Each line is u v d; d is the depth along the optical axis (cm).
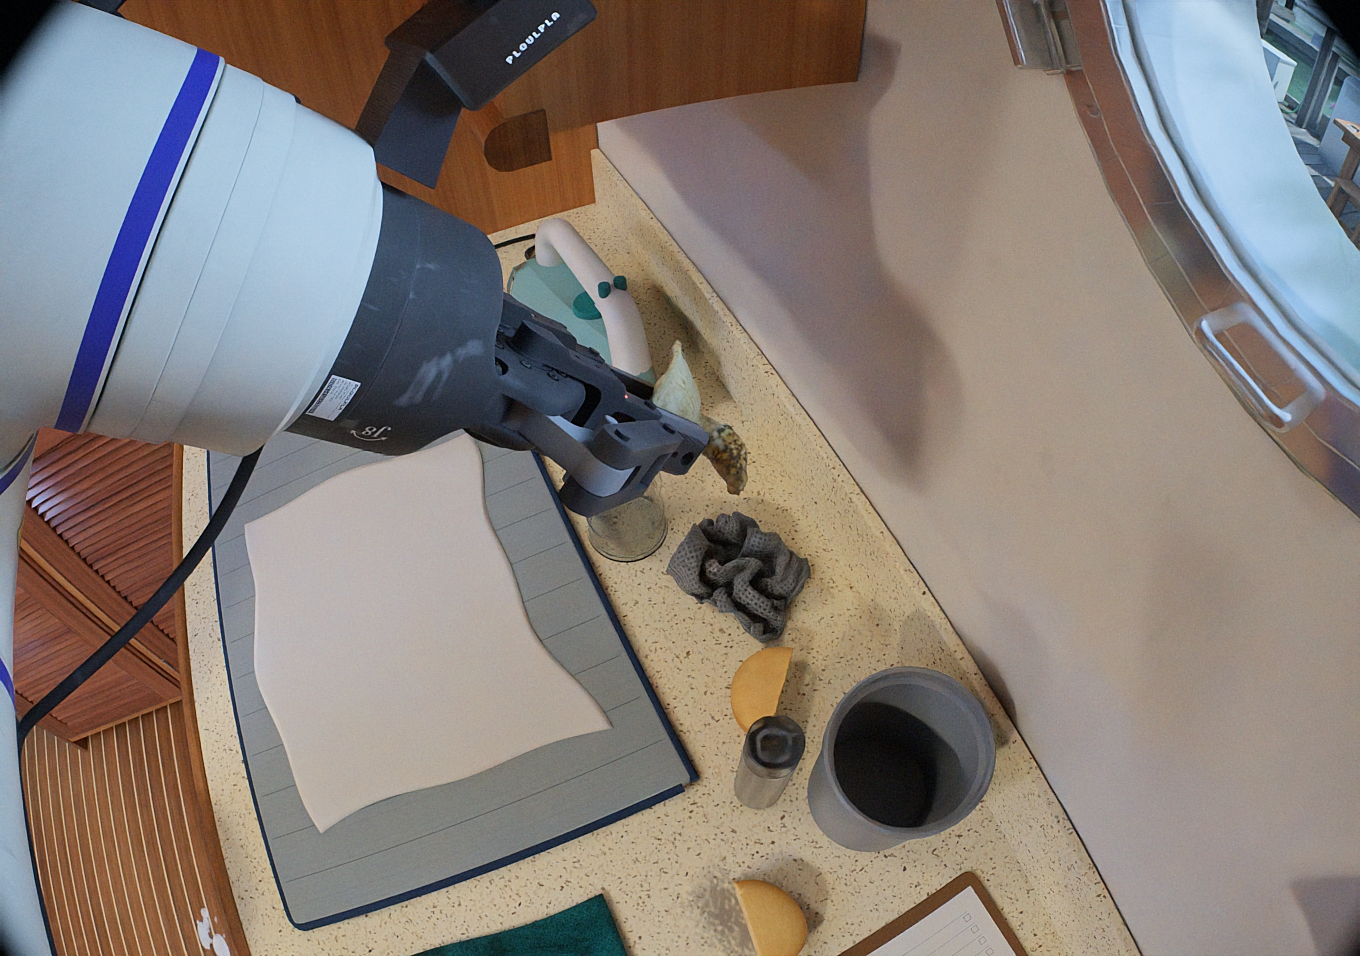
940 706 47.7
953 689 46.0
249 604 62.4
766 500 69.5
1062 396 33.8
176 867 124.3
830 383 57.9
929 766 52.8
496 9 13.8
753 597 60.5
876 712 51.5
